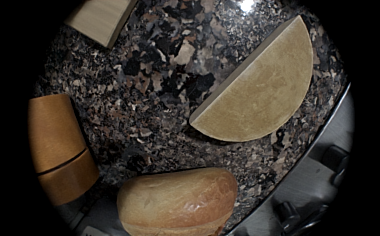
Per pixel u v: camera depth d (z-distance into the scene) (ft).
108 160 0.528
